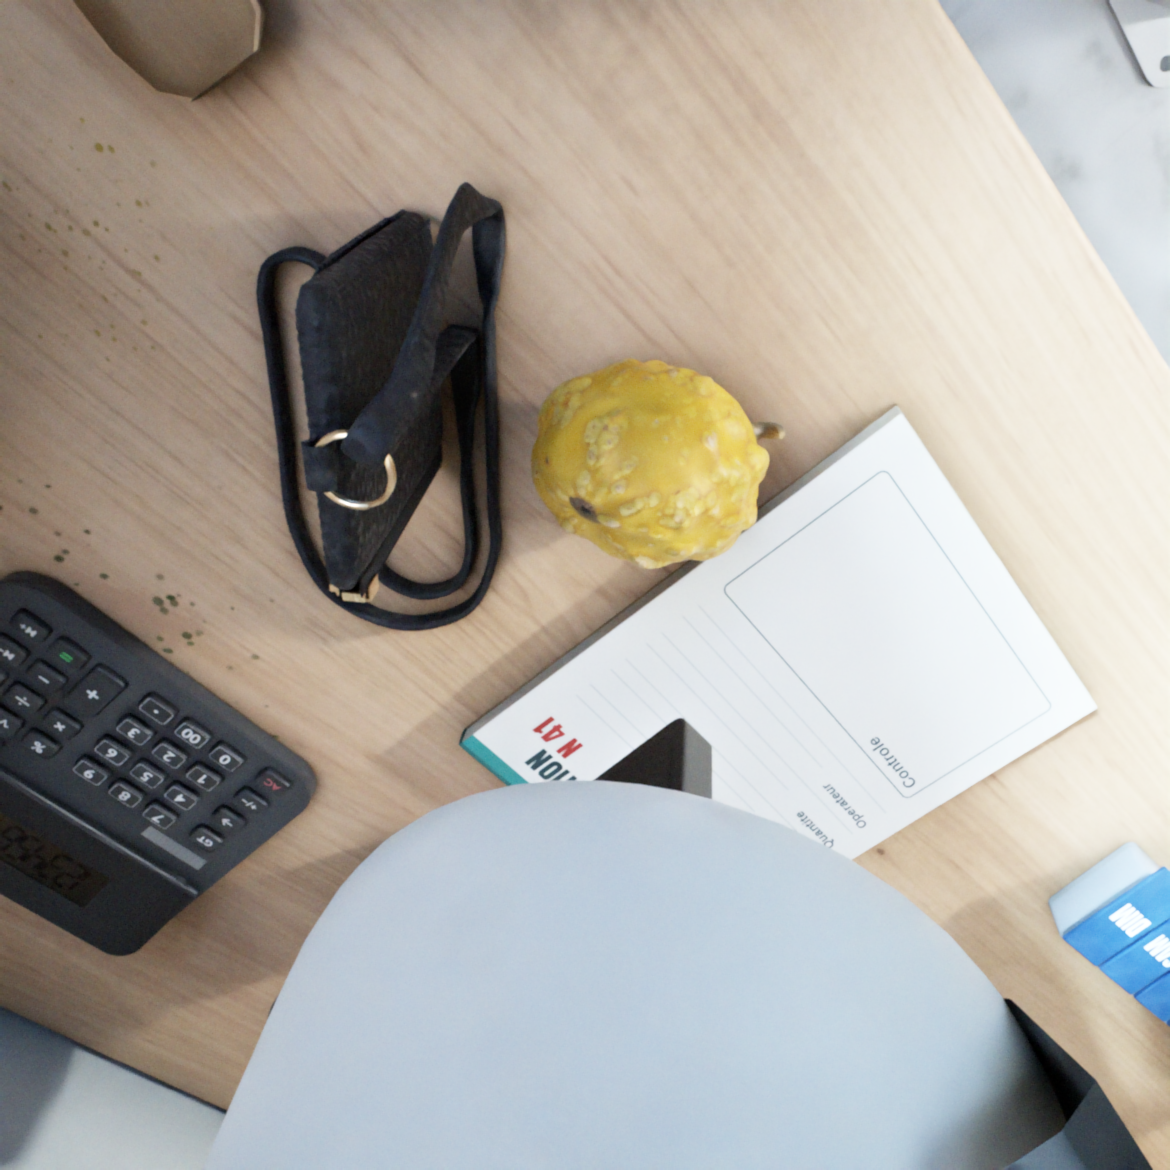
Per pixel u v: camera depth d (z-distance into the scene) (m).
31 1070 0.489
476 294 0.336
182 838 0.433
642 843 0.069
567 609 0.402
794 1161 0.053
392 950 0.061
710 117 0.315
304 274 0.327
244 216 0.317
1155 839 0.504
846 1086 0.060
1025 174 0.332
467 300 0.337
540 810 0.071
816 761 0.443
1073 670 0.436
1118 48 0.400
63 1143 0.482
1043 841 0.497
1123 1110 0.628
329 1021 0.058
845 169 0.326
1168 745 0.471
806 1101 0.057
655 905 0.064
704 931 0.064
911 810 0.464
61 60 0.288
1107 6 0.391
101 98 0.295
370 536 0.272
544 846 0.067
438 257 0.266
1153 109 0.413
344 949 0.063
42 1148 0.474
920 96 0.317
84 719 0.397
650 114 0.313
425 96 0.304
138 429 0.349
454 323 0.340
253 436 0.354
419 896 0.064
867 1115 0.059
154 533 0.369
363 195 0.317
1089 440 0.385
